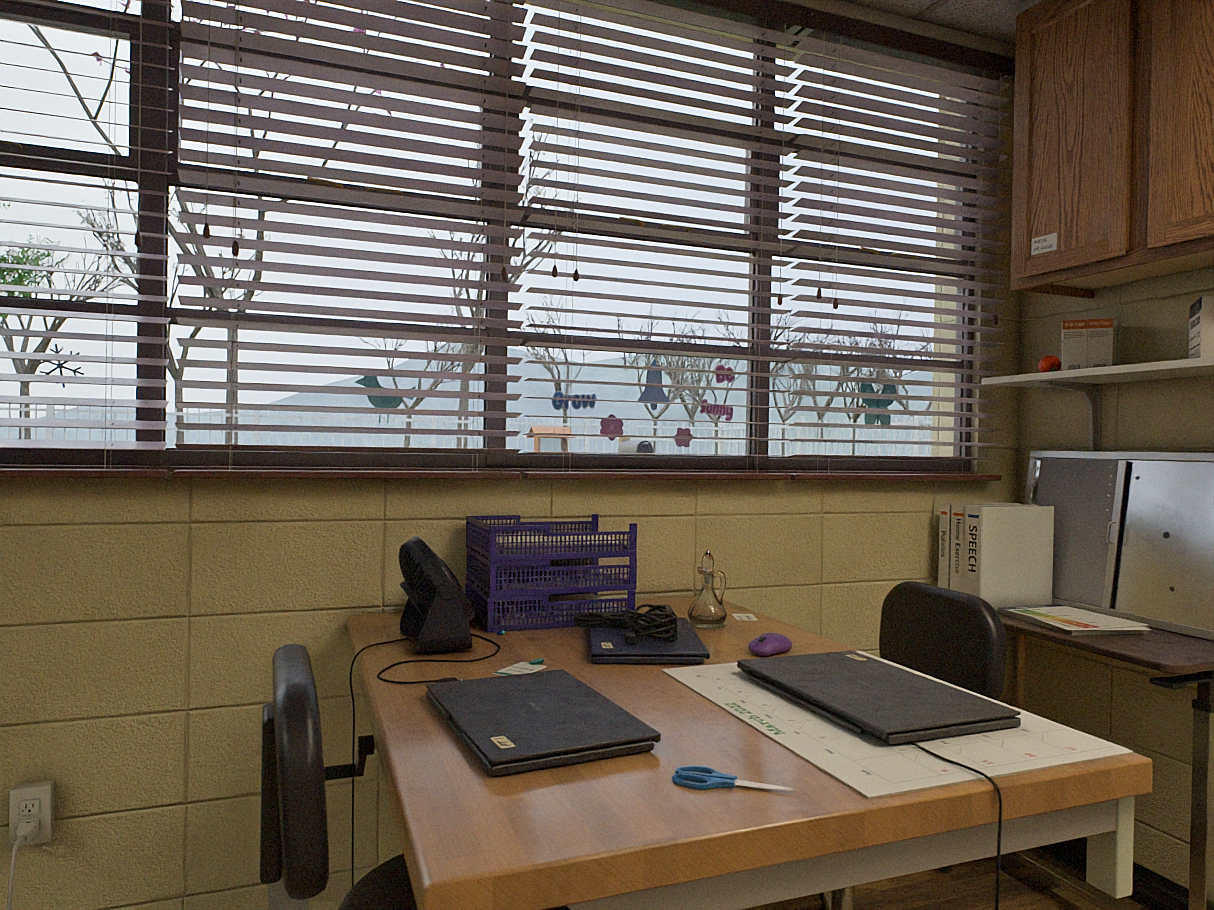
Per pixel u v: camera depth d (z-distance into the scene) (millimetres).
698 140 2176
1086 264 2059
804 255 2358
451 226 1928
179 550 1765
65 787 1696
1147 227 1912
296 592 1851
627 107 2080
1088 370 2111
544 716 1124
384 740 1094
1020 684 2475
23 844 1633
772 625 1842
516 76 2002
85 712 1707
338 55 1831
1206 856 1816
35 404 1619
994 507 2296
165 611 1757
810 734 1130
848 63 2295
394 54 1899
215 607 1792
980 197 2487
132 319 1688
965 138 2477
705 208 2192
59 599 1687
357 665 1536
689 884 856
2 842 1658
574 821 862
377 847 1922
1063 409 2466
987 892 2258
